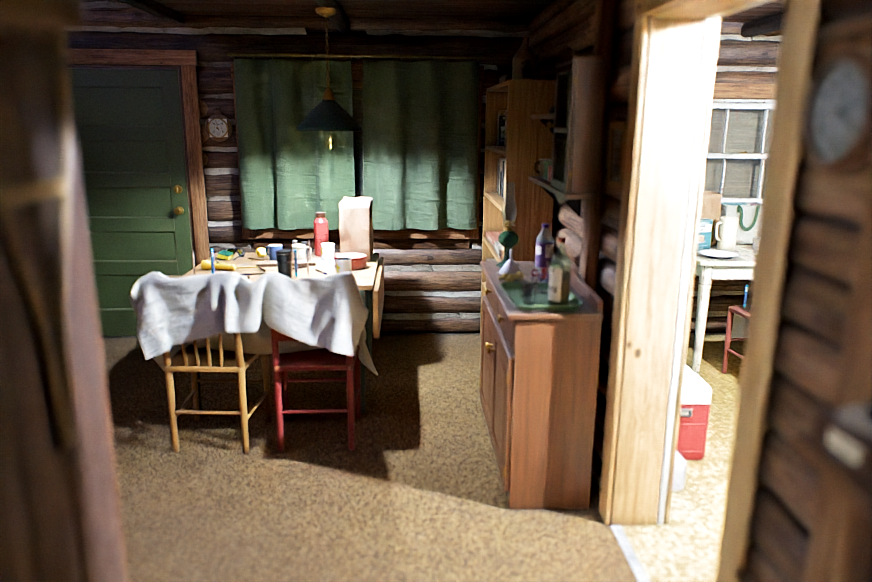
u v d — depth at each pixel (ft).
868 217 3.745
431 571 8.098
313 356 11.046
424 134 15.231
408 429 11.805
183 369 10.547
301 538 8.715
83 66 15.070
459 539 8.720
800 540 4.872
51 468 3.950
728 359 15.411
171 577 7.956
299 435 11.549
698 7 6.854
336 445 11.206
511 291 9.807
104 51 14.962
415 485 9.999
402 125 15.280
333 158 15.354
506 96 15.210
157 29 15.106
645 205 8.025
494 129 15.374
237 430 11.717
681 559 8.356
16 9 2.230
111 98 15.292
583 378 8.964
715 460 10.807
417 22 15.219
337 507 9.417
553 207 12.840
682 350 8.504
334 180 15.503
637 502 8.979
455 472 10.377
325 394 13.277
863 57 3.896
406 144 15.513
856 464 3.238
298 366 10.609
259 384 13.751
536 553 8.450
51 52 3.963
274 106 15.059
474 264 16.668
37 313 3.701
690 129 7.835
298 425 11.926
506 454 9.205
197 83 15.326
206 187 15.880
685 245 8.162
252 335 10.485
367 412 12.477
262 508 9.379
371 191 15.654
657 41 7.589
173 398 10.717
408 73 15.145
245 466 10.507
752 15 14.472
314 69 14.865
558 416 9.081
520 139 12.104
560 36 12.239
